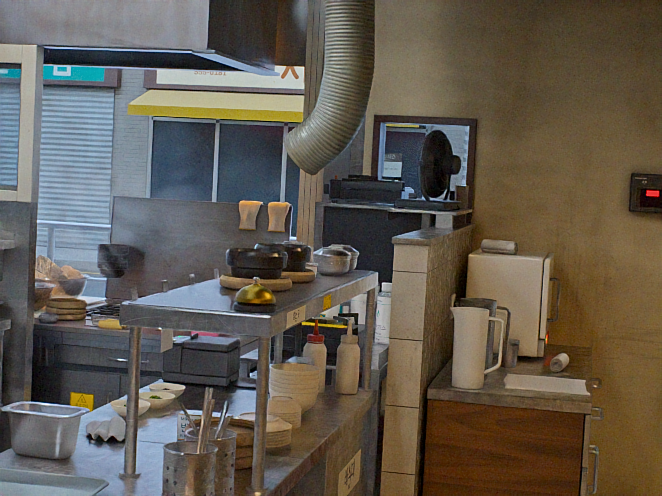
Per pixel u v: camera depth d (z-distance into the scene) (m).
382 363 3.597
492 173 4.758
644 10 4.597
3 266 4.602
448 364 4.025
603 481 4.727
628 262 4.661
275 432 2.717
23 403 2.567
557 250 4.718
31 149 4.550
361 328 3.908
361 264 4.512
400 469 3.525
